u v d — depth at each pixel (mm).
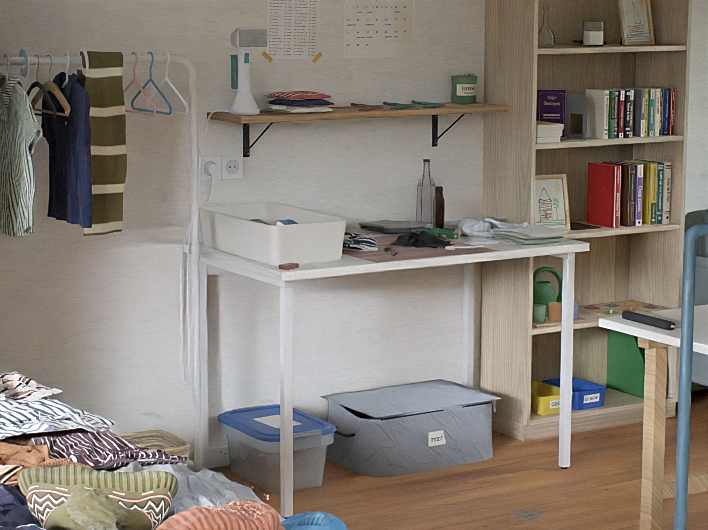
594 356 6897
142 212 5791
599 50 6332
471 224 6124
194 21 5792
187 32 5784
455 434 6076
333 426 5814
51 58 5240
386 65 6210
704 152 7065
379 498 5705
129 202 5761
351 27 6108
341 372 6294
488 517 5506
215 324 5995
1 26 5448
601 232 6459
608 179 6550
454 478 5937
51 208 5474
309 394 6236
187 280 5838
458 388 6324
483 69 6434
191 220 5582
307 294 6172
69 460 3292
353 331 6296
